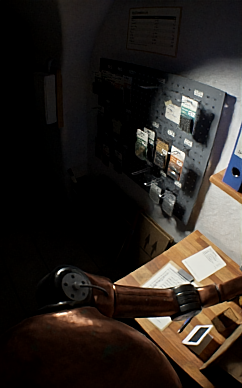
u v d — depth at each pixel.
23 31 4.635
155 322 0.825
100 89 1.446
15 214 2.350
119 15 1.161
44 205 2.513
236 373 0.488
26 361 0.236
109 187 1.950
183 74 1.018
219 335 0.766
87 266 1.953
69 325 0.307
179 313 0.552
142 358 0.272
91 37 1.427
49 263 1.926
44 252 2.014
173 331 0.795
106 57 1.448
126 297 0.476
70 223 2.340
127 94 1.307
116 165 1.640
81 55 1.541
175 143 1.199
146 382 0.236
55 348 0.267
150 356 0.278
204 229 1.278
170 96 1.149
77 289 0.397
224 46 0.762
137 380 0.238
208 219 1.229
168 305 0.526
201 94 0.942
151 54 1.121
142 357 0.273
